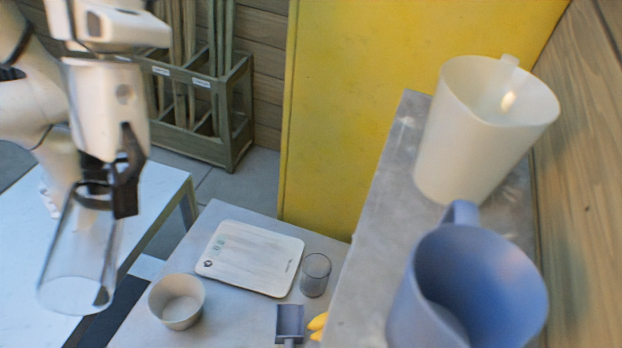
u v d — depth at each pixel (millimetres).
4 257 969
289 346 779
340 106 837
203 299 780
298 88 838
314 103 852
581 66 473
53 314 895
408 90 617
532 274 282
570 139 445
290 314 857
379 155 899
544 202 463
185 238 951
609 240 315
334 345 334
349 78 785
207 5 1944
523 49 647
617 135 350
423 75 734
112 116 395
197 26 2047
